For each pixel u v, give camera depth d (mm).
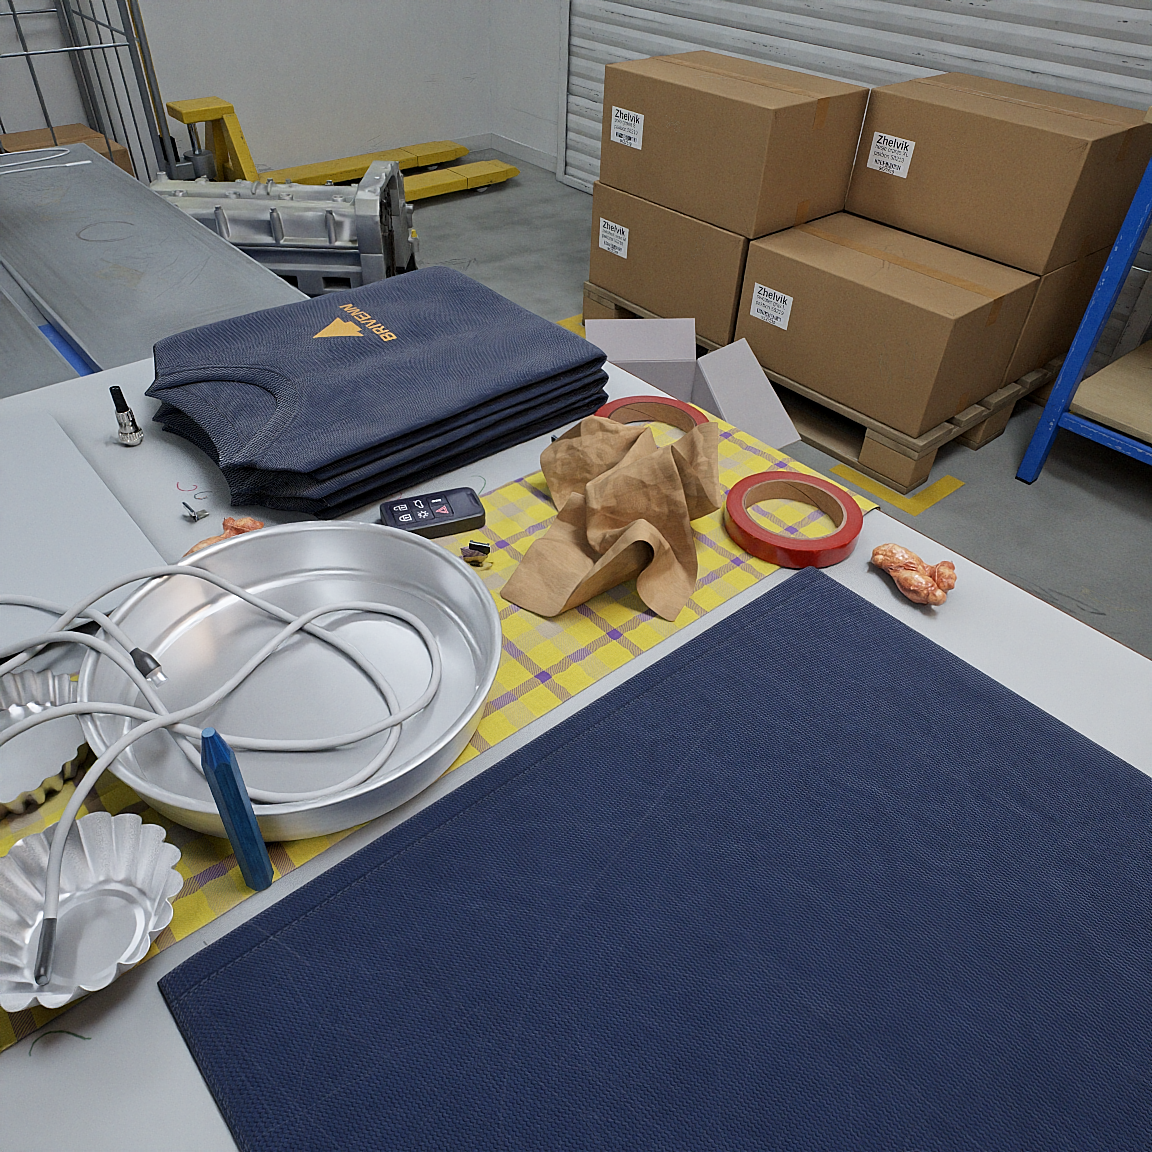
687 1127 377
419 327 856
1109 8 2226
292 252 1777
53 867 439
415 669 576
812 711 558
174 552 666
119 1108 380
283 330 838
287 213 1742
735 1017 413
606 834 486
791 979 427
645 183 2417
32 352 986
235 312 1081
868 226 2332
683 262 2421
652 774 518
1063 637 624
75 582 614
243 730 534
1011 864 479
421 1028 405
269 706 549
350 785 500
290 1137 370
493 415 758
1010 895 465
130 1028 405
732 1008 416
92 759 518
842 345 2138
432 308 889
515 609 628
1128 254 1848
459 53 4022
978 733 549
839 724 551
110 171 1484
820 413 2462
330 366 787
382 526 625
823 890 464
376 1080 388
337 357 799
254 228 1754
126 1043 400
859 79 2776
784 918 451
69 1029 404
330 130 3819
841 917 453
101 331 1031
